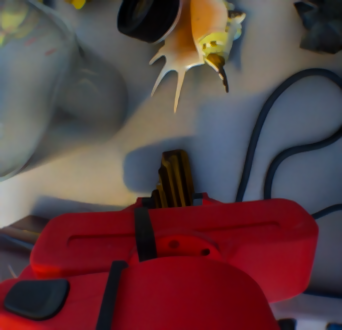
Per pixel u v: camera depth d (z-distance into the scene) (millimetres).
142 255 136
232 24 207
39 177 287
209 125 257
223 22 203
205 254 145
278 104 246
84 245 157
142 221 163
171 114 260
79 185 282
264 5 233
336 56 232
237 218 178
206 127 258
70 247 155
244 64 244
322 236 260
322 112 242
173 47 233
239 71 246
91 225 178
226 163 260
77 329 72
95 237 166
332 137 239
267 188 253
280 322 103
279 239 136
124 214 193
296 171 253
